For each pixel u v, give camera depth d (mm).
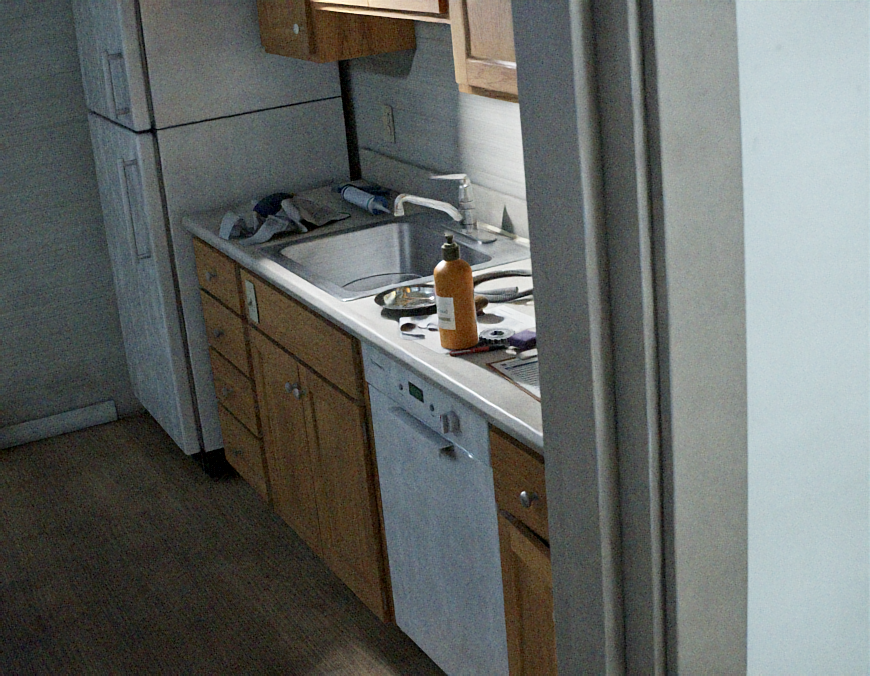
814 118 744
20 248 4831
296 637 3545
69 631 3665
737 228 722
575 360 771
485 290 3105
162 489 4515
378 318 3053
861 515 844
